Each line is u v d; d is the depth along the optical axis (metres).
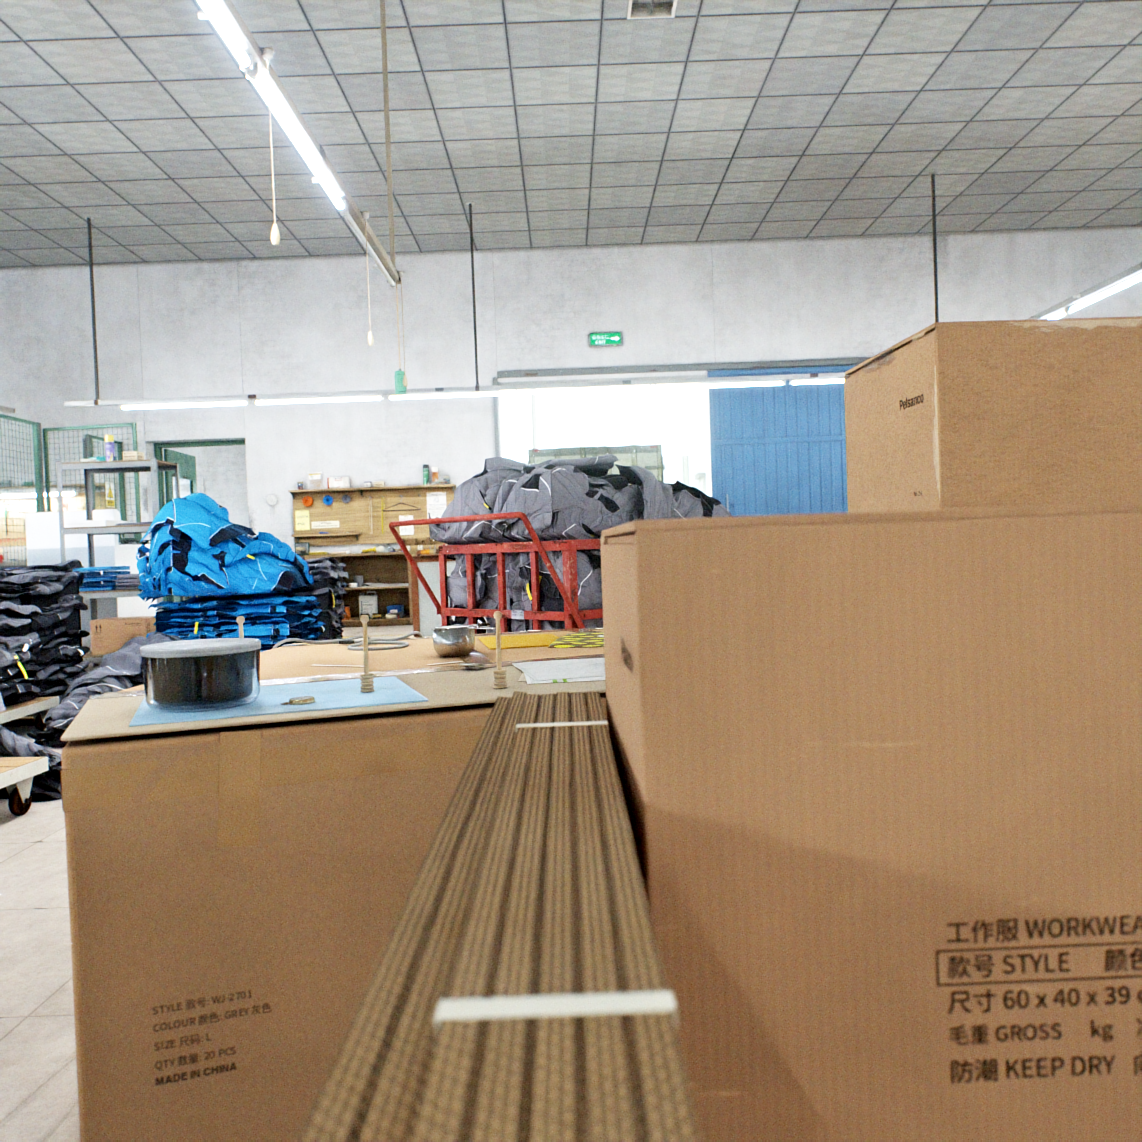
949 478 1.363
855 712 0.560
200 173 8.692
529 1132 0.244
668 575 0.557
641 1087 0.263
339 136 8.030
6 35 6.315
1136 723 0.563
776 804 0.561
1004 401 1.364
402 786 1.327
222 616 6.050
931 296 11.279
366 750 1.310
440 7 6.178
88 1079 1.203
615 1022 0.299
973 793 0.562
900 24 6.593
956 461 1.363
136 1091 1.221
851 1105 0.565
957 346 1.360
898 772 0.561
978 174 9.426
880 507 1.599
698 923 0.562
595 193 9.552
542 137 8.199
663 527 0.563
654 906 0.561
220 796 1.250
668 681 0.558
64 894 2.423
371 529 11.287
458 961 0.348
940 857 0.563
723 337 11.285
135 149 8.135
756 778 0.560
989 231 11.239
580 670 1.619
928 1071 0.565
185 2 6.017
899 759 0.561
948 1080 0.566
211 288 11.264
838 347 11.290
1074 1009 0.566
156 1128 1.228
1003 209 10.485
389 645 2.269
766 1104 0.564
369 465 11.311
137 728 1.237
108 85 7.027
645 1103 0.255
